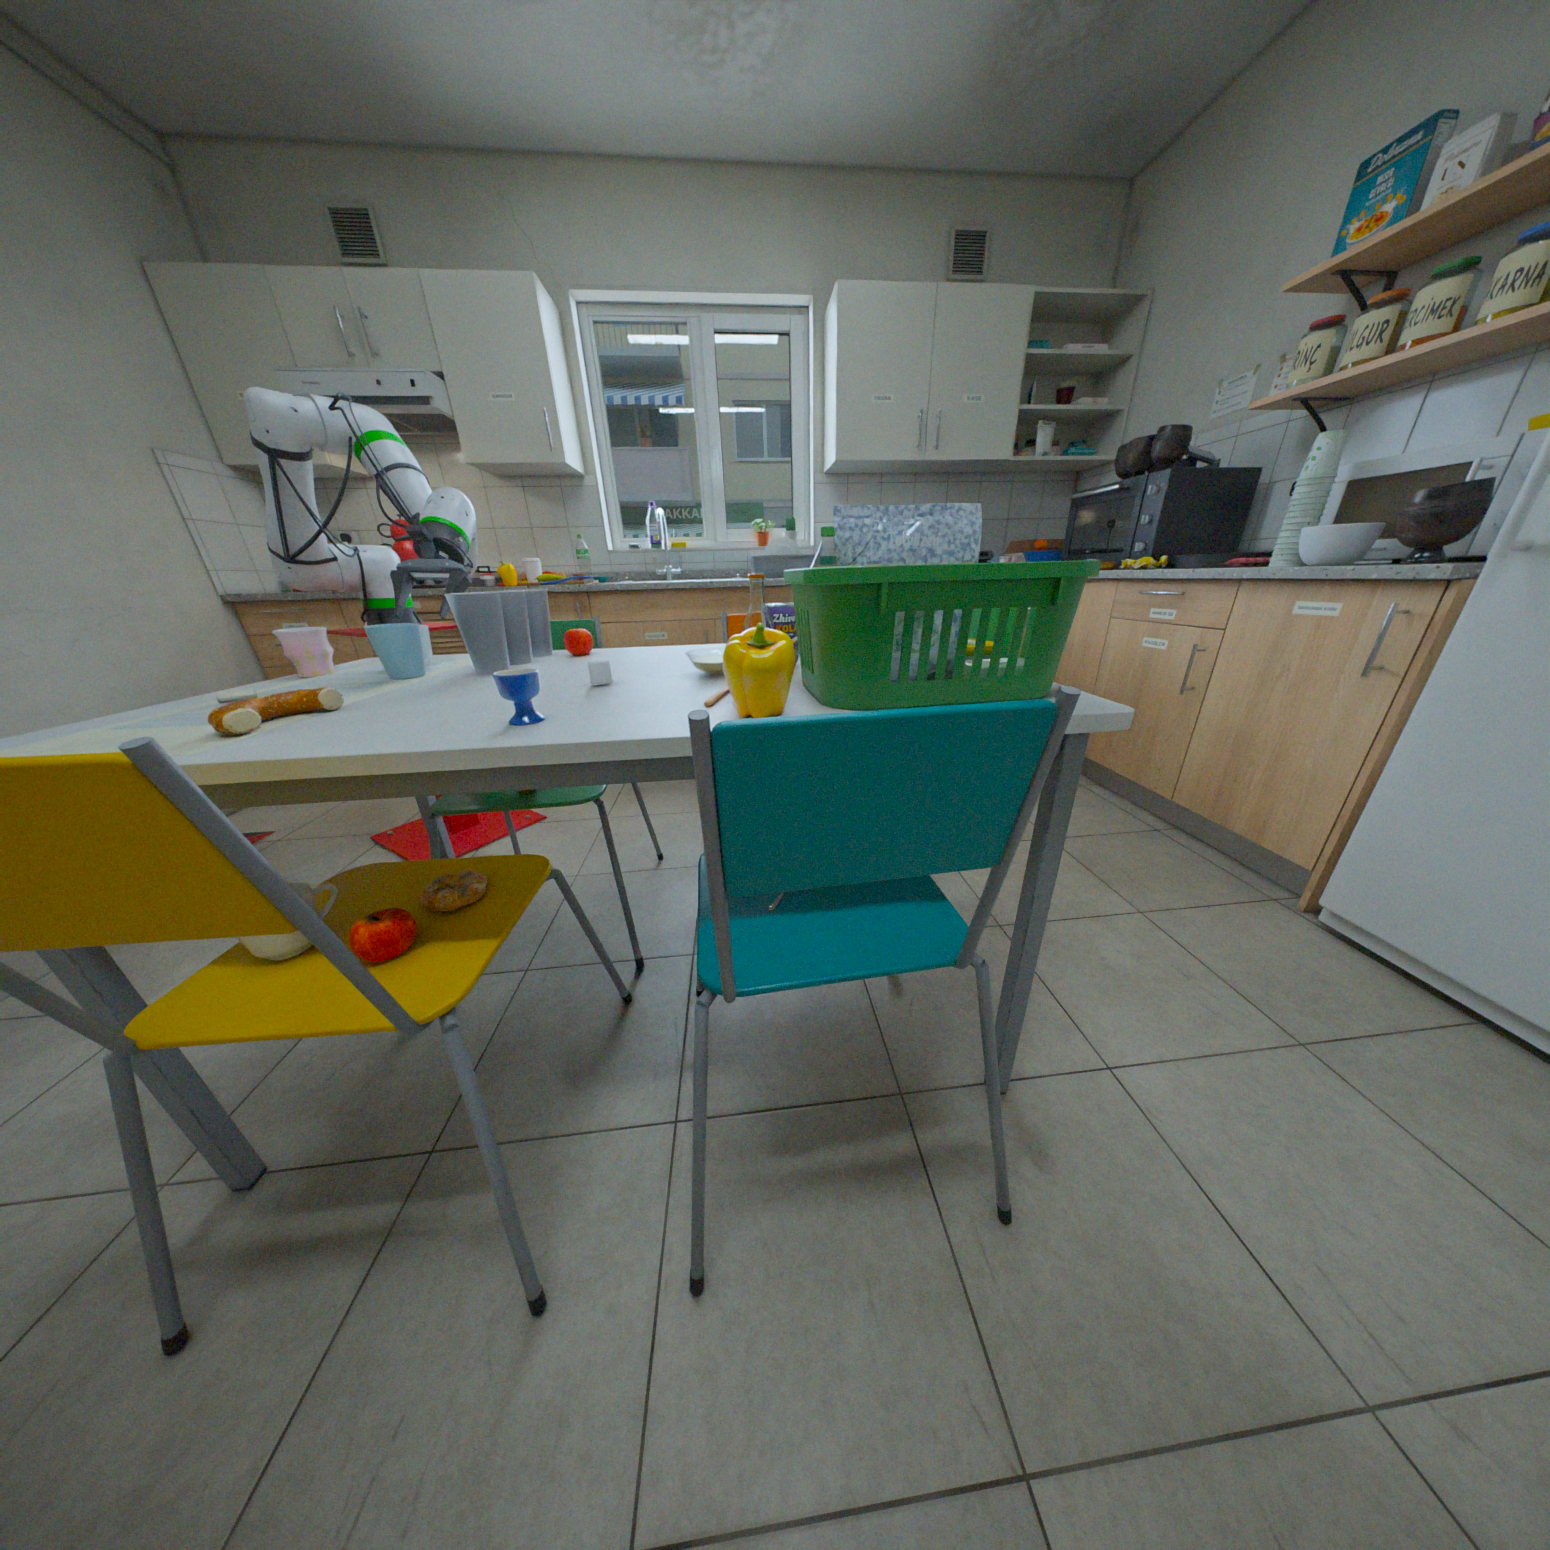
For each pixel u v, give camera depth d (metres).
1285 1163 0.785
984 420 2.436
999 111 2.017
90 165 1.786
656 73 1.827
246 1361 0.612
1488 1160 0.781
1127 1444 0.537
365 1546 0.492
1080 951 1.230
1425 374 1.423
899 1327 0.625
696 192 2.247
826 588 0.557
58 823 0.346
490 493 2.605
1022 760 0.419
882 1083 0.925
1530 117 1.230
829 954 0.630
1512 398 1.281
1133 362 2.431
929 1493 0.512
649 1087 0.929
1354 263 1.439
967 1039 1.007
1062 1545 0.483
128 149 1.907
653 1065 0.971
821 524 2.831
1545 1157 0.783
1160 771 1.776
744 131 2.075
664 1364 0.601
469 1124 0.874
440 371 2.148
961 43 1.753
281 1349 0.621
